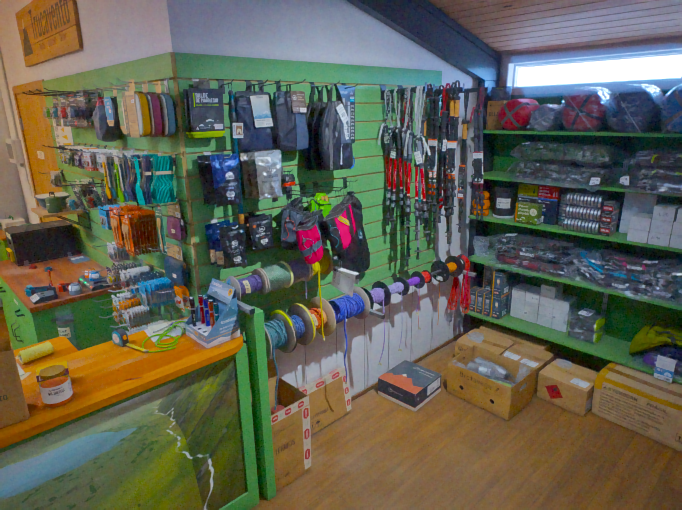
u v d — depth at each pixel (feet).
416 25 9.133
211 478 6.920
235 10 6.741
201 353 6.371
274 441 7.593
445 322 12.425
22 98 12.721
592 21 8.889
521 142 11.471
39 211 10.011
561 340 10.734
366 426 9.448
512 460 8.457
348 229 7.780
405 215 9.846
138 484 6.117
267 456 7.474
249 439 7.229
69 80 9.353
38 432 4.980
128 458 5.949
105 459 5.743
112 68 7.657
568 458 8.477
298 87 7.669
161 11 6.231
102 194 8.747
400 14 8.773
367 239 9.617
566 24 9.197
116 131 7.702
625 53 9.592
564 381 9.774
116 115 7.204
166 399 6.158
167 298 7.540
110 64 7.850
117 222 7.696
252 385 7.230
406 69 9.374
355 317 9.130
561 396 9.853
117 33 7.387
